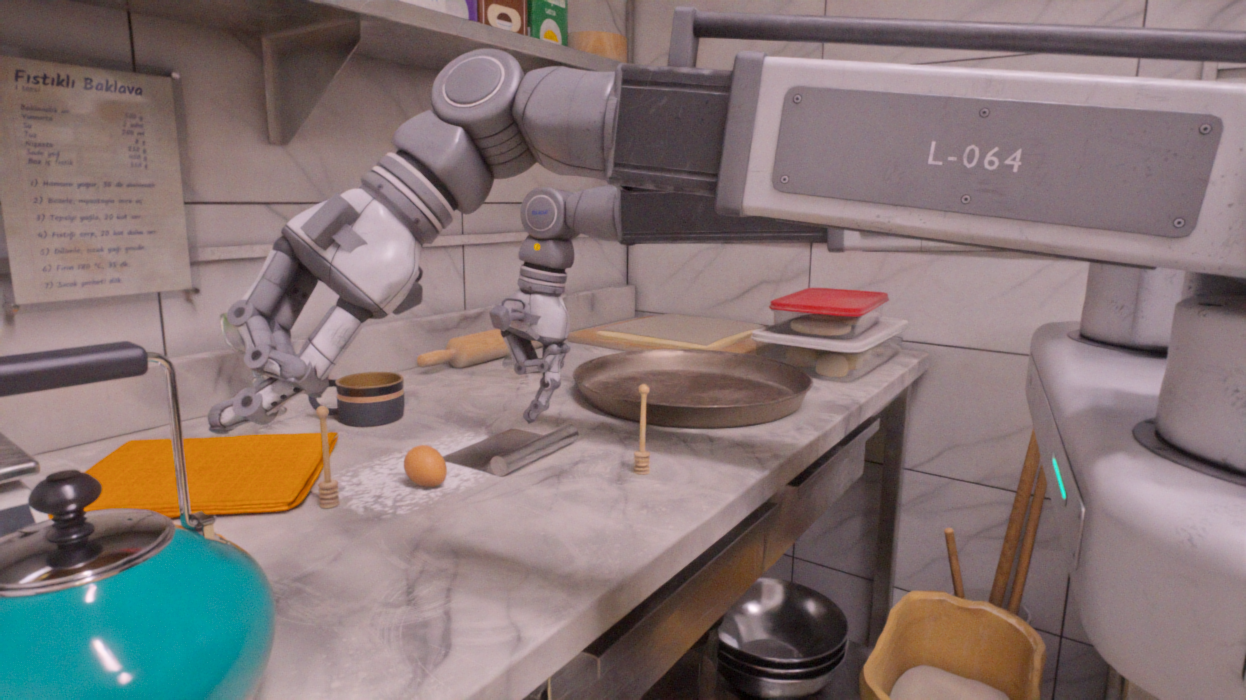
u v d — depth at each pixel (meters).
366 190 0.457
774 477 0.914
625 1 1.909
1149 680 0.317
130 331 1.037
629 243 0.831
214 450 0.899
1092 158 0.343
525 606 0.596
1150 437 0.396
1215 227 0.332
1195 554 0.297
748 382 1.327
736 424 1.063
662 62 1.900
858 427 1.252
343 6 0.957
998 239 0.364
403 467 0.897
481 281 1.595
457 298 1.543
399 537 0.715
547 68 0.466
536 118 0.450
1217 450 0.350
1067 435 0.459
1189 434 0.364
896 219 0.379
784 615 1.732
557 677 0.623
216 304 1.132
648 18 1.905
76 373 0.410
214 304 1.129
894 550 1.658
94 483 0.430
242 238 1.153
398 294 0.456
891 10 1.569
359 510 0.775
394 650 0.537
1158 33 0.356
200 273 1.107
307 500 0.799
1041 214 0.355
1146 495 0.325
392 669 0.516
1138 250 0.344
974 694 1.395
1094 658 1.529
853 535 1.792
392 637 0.553
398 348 1.377
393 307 0.459
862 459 1.354
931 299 1.609
